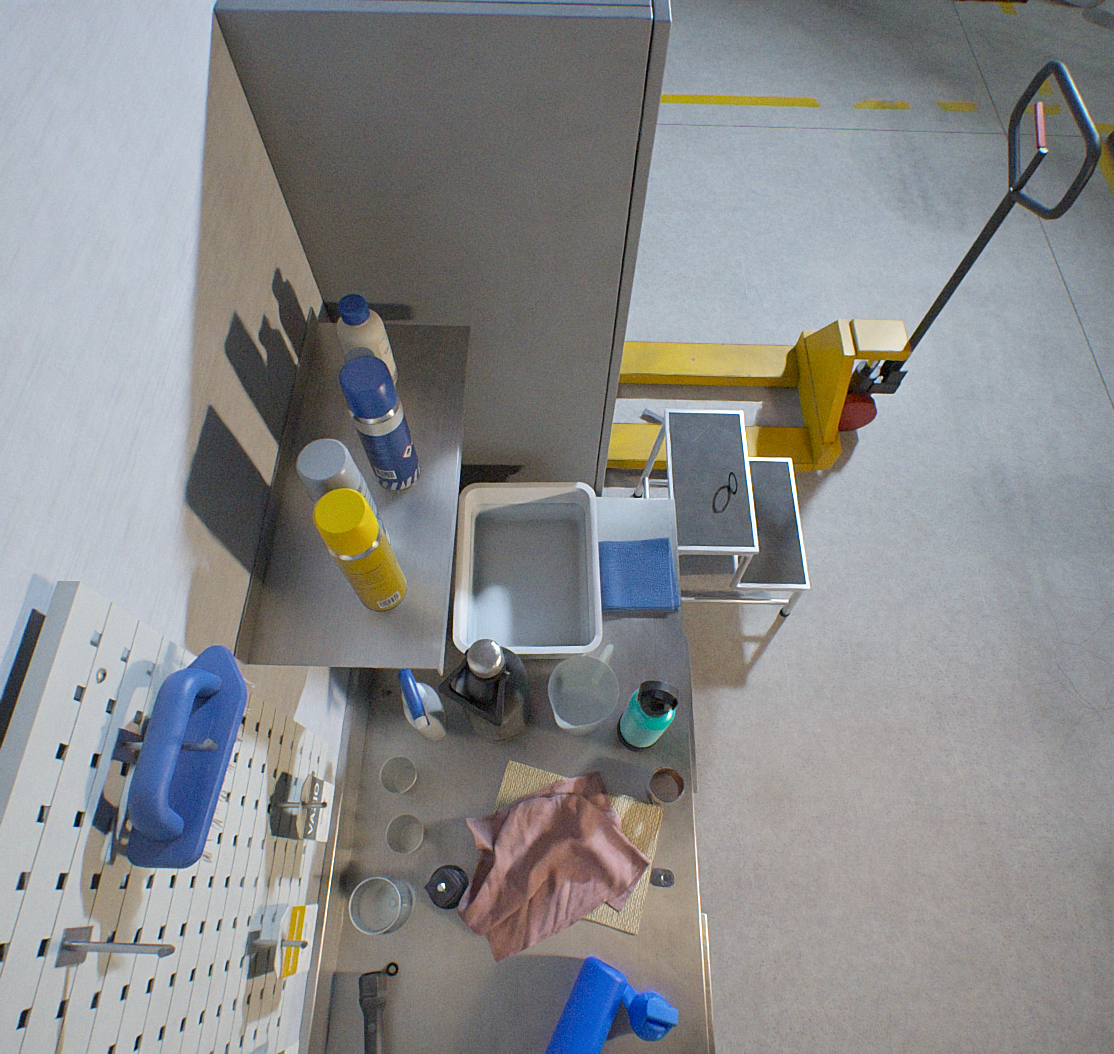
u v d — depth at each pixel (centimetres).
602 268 96.8
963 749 215.8
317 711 104.8
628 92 75.1
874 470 258.6
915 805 208.6
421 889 116.2
